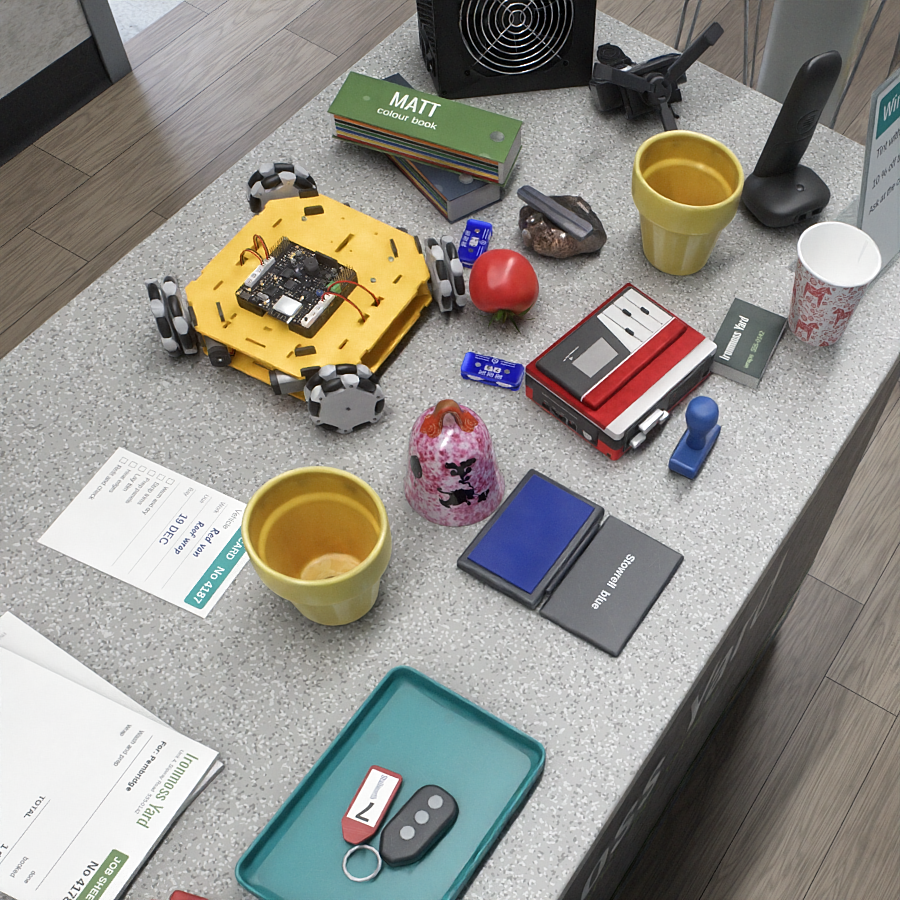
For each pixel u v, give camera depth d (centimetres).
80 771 76.3
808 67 96.3
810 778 186.6
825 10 177.6
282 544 82.4
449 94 110.9
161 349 93.5
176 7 242.2
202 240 99.1
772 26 184.9
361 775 80.0
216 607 84.3
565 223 101.3
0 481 86.0
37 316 202.5
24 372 90.5
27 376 90.4
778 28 184.0
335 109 100.8
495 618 87.5
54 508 85.7
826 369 103.9
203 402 91.9
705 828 180.0
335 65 242.1
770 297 106.7
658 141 100.2
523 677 85.7
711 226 99.0
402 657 84.8
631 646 88.3
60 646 81.1
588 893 114.4
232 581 85.3
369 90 102.5
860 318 107.3
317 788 79.0
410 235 96.9
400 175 106.1
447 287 95.4
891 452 219.5
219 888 75.5
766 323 103.3
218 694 81.4
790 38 184.1
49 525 85.0
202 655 82.5
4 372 90.2
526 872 79.2
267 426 91.8
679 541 93.2
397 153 103.0
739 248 108.9
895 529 211.5
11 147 216.6
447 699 83.0
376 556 77.5
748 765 185.9
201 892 75.2
